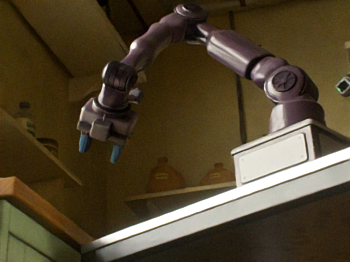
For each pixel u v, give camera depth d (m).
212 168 3.300
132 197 3.083
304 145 1.256
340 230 1.230
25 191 1.139
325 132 1.292
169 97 3.535
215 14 3.675
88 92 3.147
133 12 3.633
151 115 3.514
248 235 1.235
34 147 2.266
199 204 1.135
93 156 3.307
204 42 1.578
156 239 1.173
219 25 3.656
